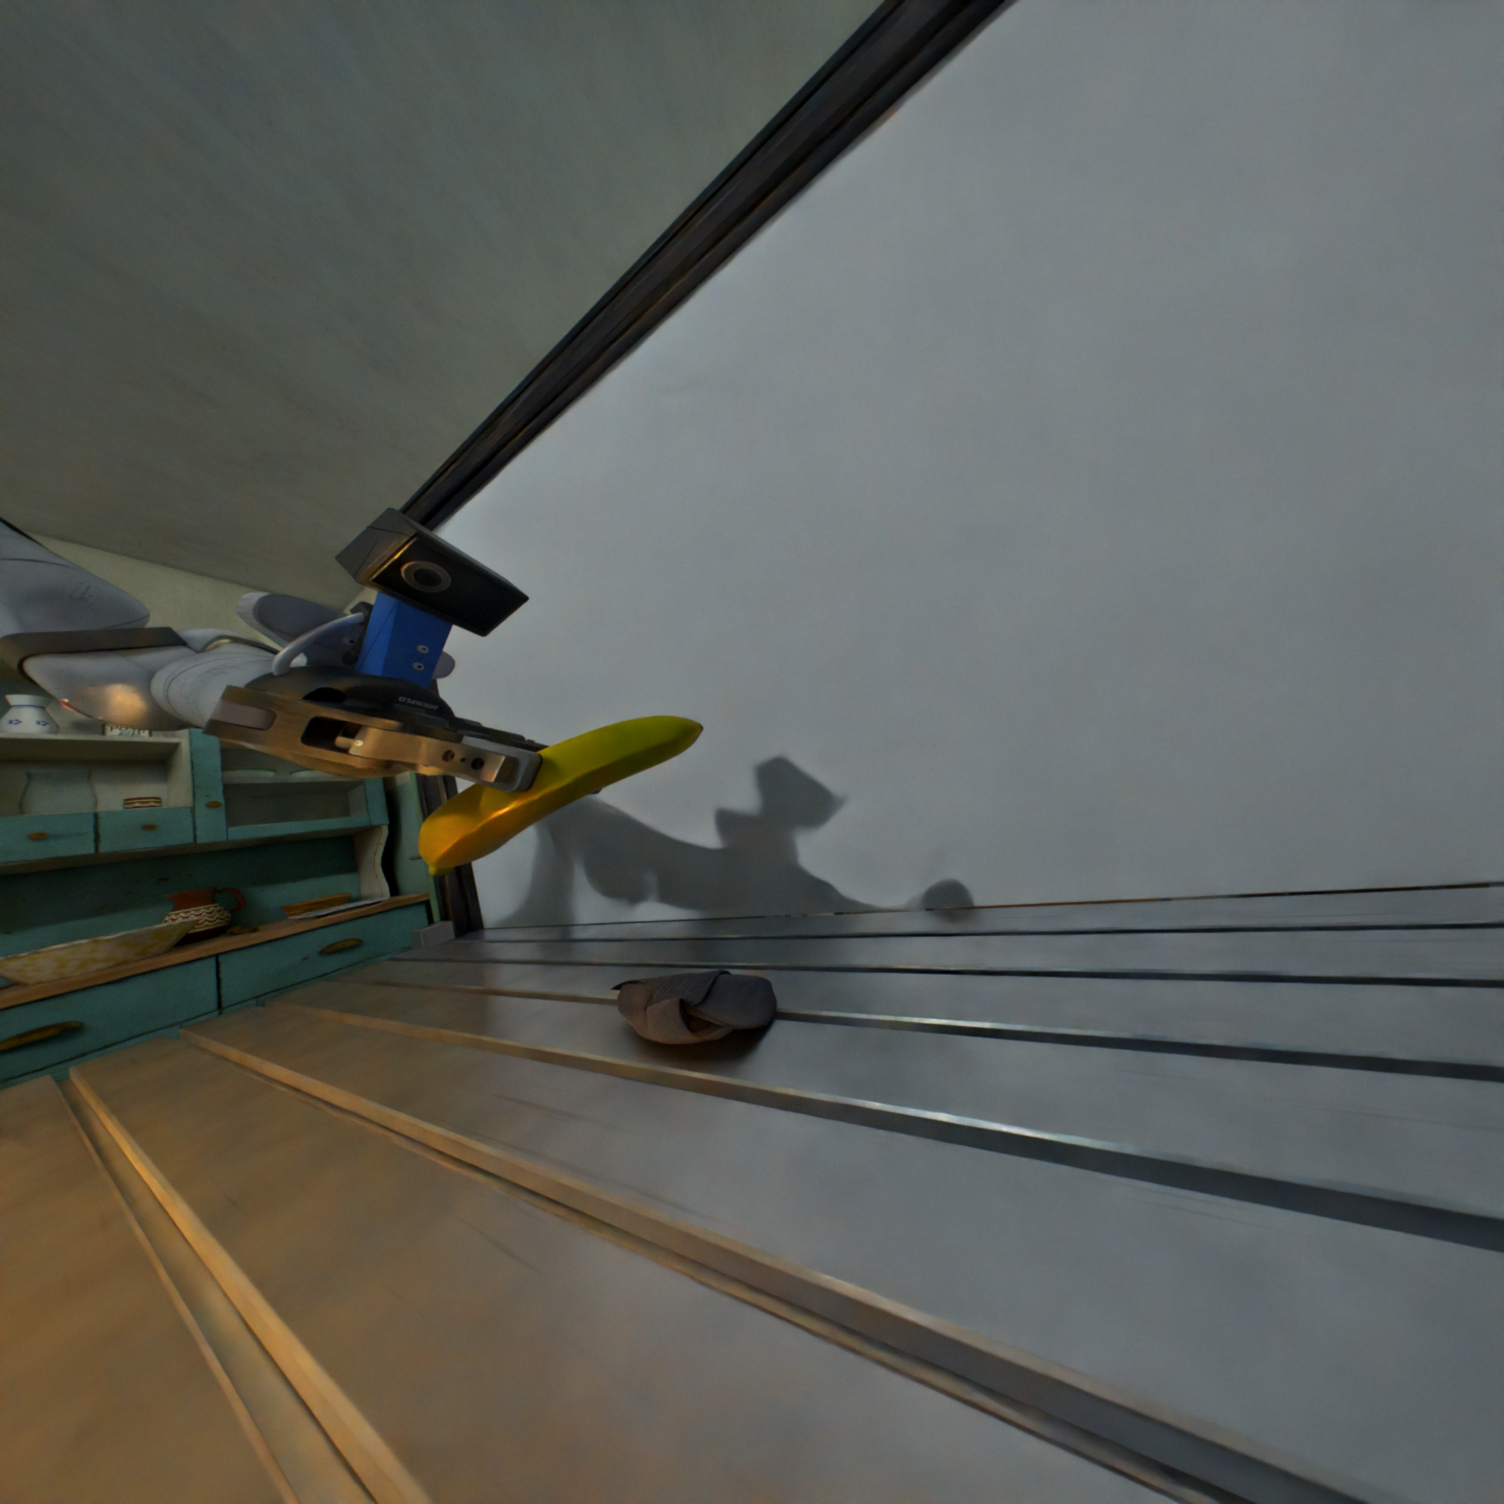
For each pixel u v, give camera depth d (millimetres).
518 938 509
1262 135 252
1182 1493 64
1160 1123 116
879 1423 72
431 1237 124
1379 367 228
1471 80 216
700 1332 89
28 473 1013
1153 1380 71
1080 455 291
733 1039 199
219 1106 229
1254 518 250
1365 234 232
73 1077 331
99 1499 81
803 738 385
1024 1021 171
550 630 563
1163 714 267
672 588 463
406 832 1438
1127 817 275
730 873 420
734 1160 131
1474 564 212
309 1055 275
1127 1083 131
